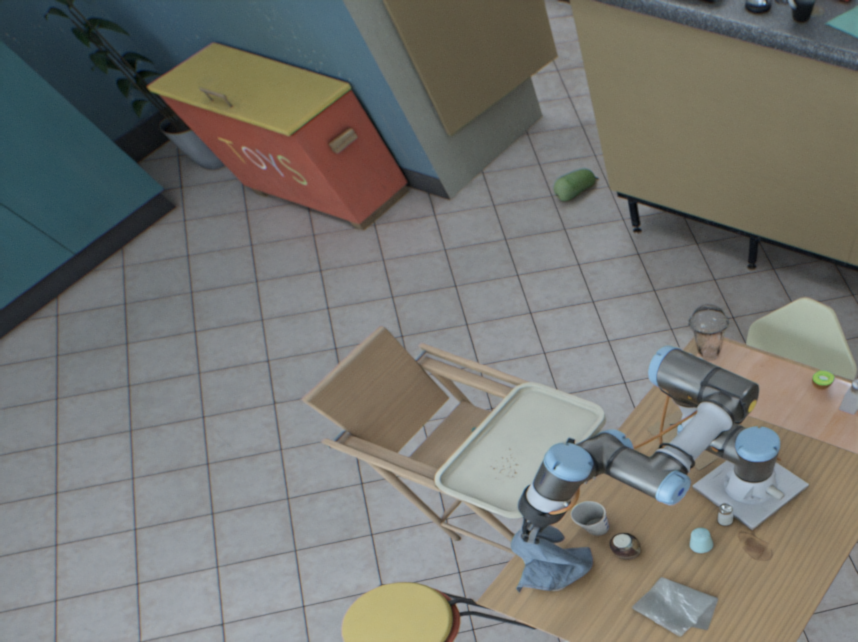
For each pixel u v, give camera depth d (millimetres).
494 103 2290
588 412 1180
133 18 2134
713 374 704
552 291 2243
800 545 1100
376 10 1801
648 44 1579
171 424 2028
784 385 1223
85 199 2099
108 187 2133
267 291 2233
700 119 1728
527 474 1131
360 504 1928
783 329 1323
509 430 1164
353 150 2125
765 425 1190
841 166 1692
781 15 1436
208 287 2238
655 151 1899
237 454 1990
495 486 1121
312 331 2170
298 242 2319
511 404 1184
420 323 2186
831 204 1826
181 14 2020
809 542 1102
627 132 1872
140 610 1800
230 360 2123
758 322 1346
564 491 676
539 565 973
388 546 1878
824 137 1630
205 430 2022
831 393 1217
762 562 1088
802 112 1588
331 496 1938
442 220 2365
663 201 2089
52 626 1781
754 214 1983
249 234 2333
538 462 1140
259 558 1863
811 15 1436
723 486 1121
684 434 698
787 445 1174
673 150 1868
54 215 2053
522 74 2313
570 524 1112
